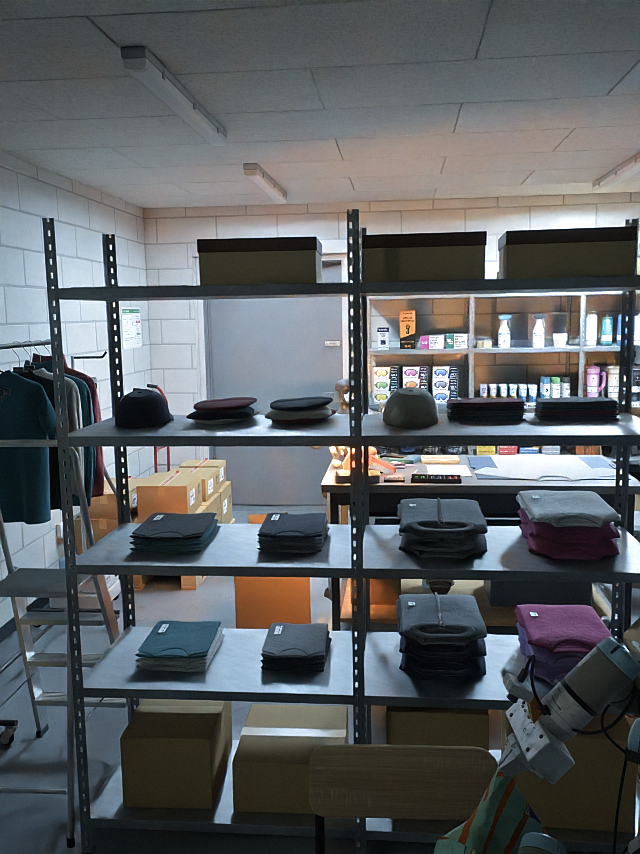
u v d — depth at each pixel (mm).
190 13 2379
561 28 2570
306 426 2514
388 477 3852
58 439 2398
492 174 5291
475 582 4405
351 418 2301
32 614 3066
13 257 4425
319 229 6532
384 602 4087
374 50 2740
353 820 2532
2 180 4312
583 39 2680
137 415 2537
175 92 3005
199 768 2587
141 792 2612
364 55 2791
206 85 3120
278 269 2381
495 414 2575
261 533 2543
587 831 2465
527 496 2608
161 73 2831
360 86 3170
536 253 2303
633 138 4268
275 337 6935
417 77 3064
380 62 2872
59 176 5029
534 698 1123
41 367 3989
